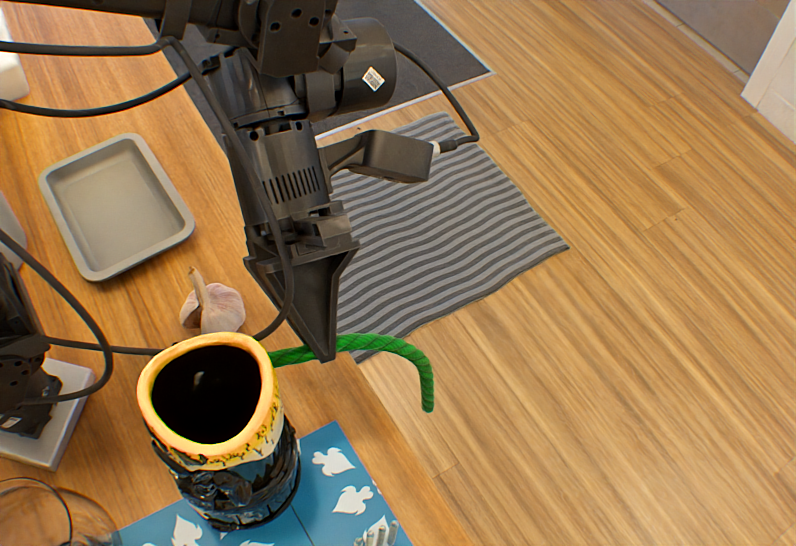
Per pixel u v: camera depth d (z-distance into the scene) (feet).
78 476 1.707
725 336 5.544
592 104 7.133
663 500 4.708
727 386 5.269
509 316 5.551
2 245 1.924
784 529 4.589
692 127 7.045
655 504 4.689
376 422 1.854
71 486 1.690
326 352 1.465
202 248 2.155
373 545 1.656
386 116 6.821
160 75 2.627
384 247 5.855
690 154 6.797
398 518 1.705
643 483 4.779
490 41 7.655
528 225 6.081
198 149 2.402
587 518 4.617
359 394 1.899
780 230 6.278
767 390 5.261
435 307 5.527
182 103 2.537
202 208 2.248
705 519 4.630
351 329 5.379
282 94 1.334
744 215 6.358
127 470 1.728
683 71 7.611
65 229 2.079
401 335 5.356
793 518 4.638
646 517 4.632
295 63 1.252
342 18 7.732
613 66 7.551
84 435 1.774
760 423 5.087
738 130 7.082
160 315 2.006
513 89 7.184
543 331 5.486
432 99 7.009
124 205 2.226
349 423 1.848
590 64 7.538
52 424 1.729
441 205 6.162
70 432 1.759
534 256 5.869
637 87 7.363
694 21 7.987
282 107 1.334
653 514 4.645
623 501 4.697
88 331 1.958
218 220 2.223
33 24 2.808
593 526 4.585
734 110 7.276
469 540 1.680
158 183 2.233
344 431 1.834
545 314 5.581
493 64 7.410
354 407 1.876
